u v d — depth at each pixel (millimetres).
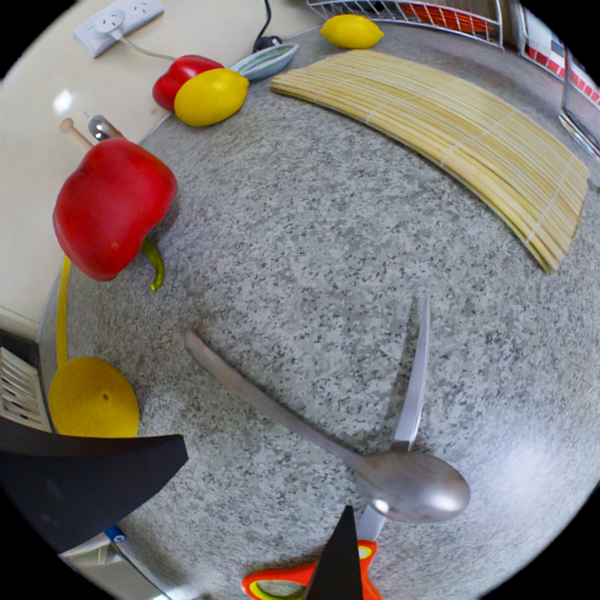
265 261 104
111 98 170
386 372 74
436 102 98
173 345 105
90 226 78
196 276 114
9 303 153
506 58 114
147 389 102
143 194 93
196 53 211
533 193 62
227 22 193
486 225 77
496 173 70
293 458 72
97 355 127
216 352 97
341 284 90
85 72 106
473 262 75
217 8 157
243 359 92
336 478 65
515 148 73
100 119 106
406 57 144
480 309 69
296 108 144
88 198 74
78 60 80
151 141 232
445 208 85
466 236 79
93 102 151
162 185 101
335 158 113
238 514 67
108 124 113
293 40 265
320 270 94
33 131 95
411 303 79
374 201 97
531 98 83
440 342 71
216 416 87
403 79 115
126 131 222
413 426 60
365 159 107
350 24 131
